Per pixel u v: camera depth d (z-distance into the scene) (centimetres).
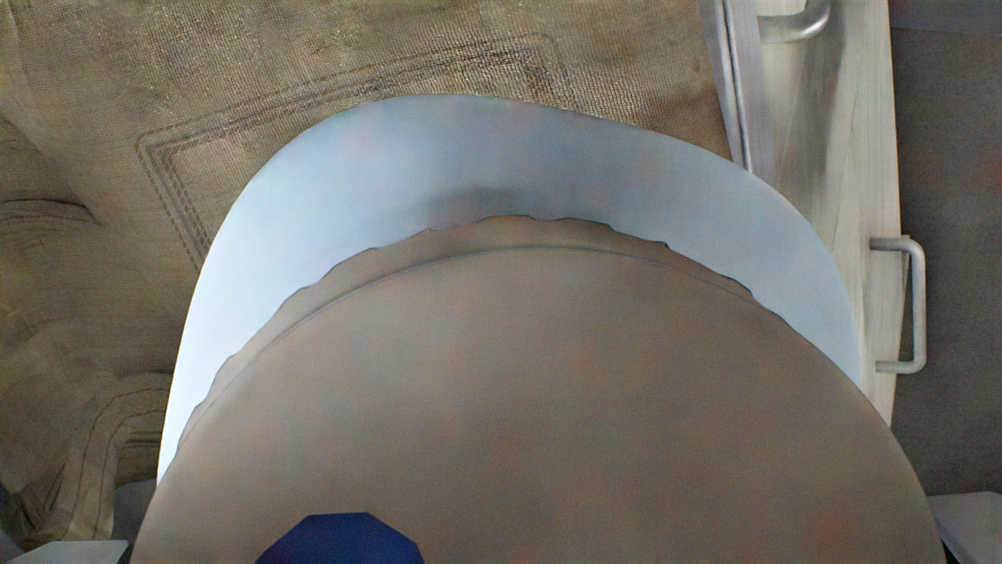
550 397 9.9
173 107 42.5
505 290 9.8
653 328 9.9
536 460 9.9
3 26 41.4
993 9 136.0
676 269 10.2
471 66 42.0
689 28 41.2
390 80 42.4
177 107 42.5
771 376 9.9
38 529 59.7
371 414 9.8
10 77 42.7
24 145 47.5
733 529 9.9
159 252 46.3
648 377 9.9
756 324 9.9
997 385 167.6
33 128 44.5
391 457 9.8
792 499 9.9
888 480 9.9
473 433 9.8
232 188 44.4
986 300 160.2
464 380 9.8
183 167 43.7
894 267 138.6
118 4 40.6
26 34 41.3
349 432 9.8
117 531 69.1
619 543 9.9
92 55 41.4
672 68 41.9
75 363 60.0
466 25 41.0
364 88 42.6
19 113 44.2
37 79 42.3
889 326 134.8
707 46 43.5
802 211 78.4
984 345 164.4
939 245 157.3
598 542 9.9
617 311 9.8
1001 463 175.4
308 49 41.7
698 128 43.0
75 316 58.3
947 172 151.0
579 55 41.7
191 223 45.2
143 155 43.4
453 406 9.8
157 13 40.9
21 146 47.7
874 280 119.0
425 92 42.7
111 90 42.1
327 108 43.0
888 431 10.0
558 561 9.9
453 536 9.9
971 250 156.5
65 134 43.6
